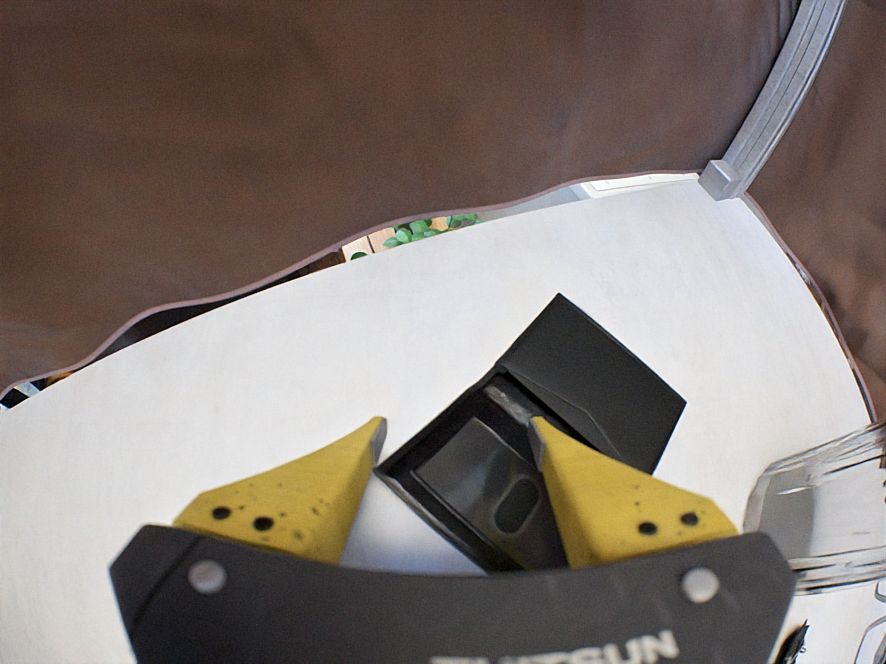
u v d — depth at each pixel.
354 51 0.097
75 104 0.053
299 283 0.165
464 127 0.143
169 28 0.054
